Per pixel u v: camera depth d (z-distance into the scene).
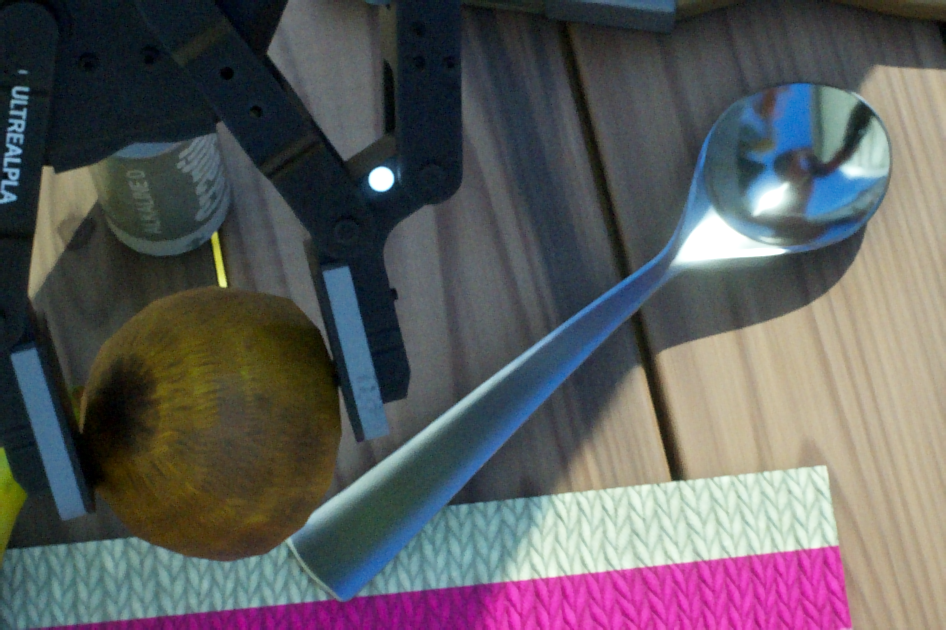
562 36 0.650
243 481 0.457
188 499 0.459
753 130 0.619
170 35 0.423
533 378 0.583
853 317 0.606
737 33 0.636
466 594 0.575
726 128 0.614
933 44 0.635
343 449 0.593
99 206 0.618
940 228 0.615
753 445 0.593
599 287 0.609
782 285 0.609
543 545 0.580
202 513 0.461
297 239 0.614
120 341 0.470
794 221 0.610
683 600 0.575
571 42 0.637
